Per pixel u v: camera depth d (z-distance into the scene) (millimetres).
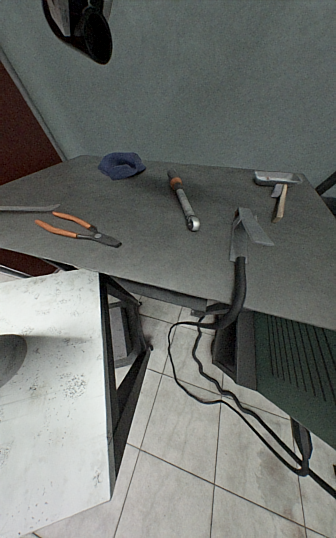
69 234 215
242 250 200
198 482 488
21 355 190
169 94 339
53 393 171
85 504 125
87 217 261
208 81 307
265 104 315
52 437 149
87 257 197
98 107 398
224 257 197
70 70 347
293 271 181
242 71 284
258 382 418
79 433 151
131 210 276
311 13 221
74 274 283
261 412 595
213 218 258
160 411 598
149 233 231
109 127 436
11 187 346
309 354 314
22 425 155
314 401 276
